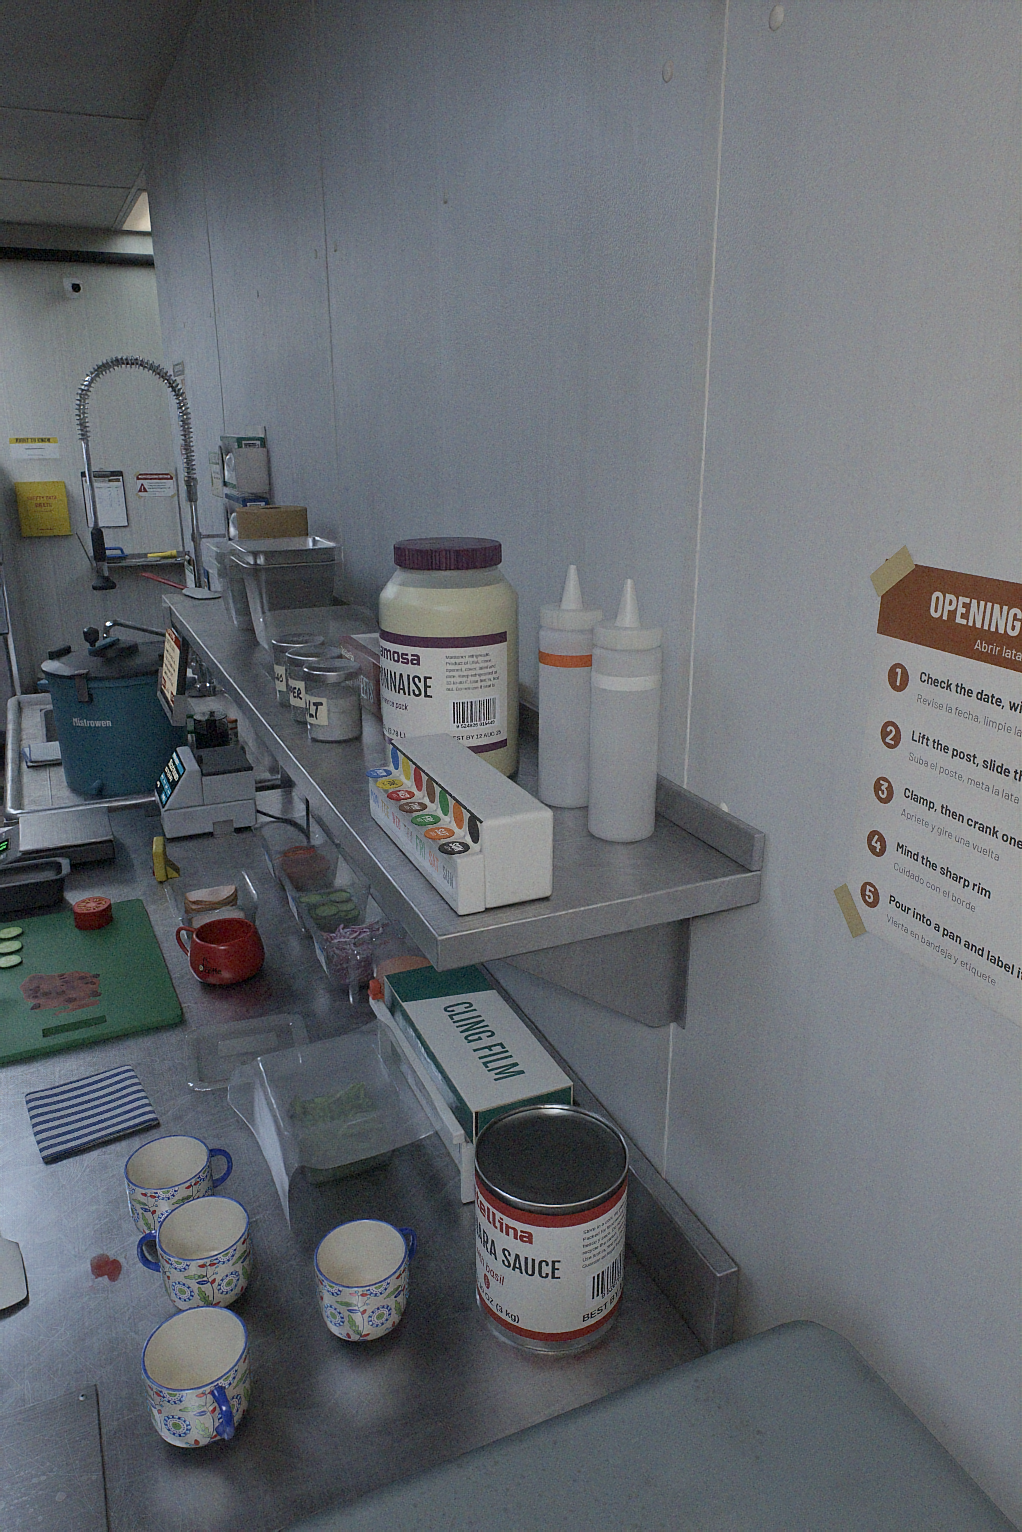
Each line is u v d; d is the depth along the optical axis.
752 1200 1.008
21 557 6.061
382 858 0.945
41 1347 1.053
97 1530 0.875
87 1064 1.511
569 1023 1.350
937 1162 0.772
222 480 2.748
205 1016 1.629
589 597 1.147
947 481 0.680
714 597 0.934
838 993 0.849
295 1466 0.933
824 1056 0.877
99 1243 1.185
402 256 1.534
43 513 5.984
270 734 1.334
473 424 1.377
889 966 0.791
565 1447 0.579
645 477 1.011
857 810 0.798
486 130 1.227
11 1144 1.346
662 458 0.980
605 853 0.954
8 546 6.017
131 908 1.958
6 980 1.711
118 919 1.915
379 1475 0.924
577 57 1.023
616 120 0.976
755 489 0.861
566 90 1.050
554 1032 1.399
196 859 2.203
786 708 0.862
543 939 0.844
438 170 1.371
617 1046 1.231
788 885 0.891
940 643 0.702
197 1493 0.910
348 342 1.832
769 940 0.926
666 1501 0.550
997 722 0.668
